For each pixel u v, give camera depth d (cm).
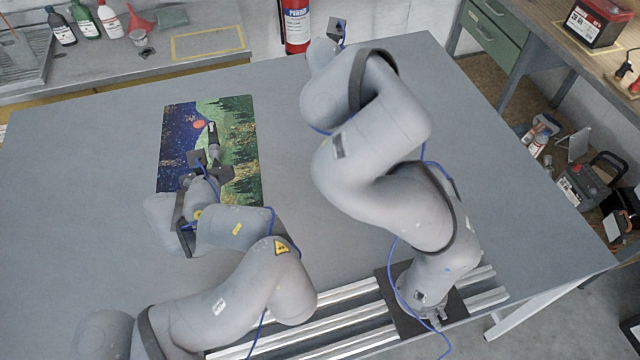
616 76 141.0
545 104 232.4
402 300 83.2
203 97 136.7
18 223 105.4
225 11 173.3
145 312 55.1
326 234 103.2
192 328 51.8
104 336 54.5
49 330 87.8
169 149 121.4
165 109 132.6
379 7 215.5
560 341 170.3
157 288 94.1
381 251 100.1
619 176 186.7
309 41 203.3
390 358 166.9
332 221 105.6
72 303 91.7
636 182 195.1
